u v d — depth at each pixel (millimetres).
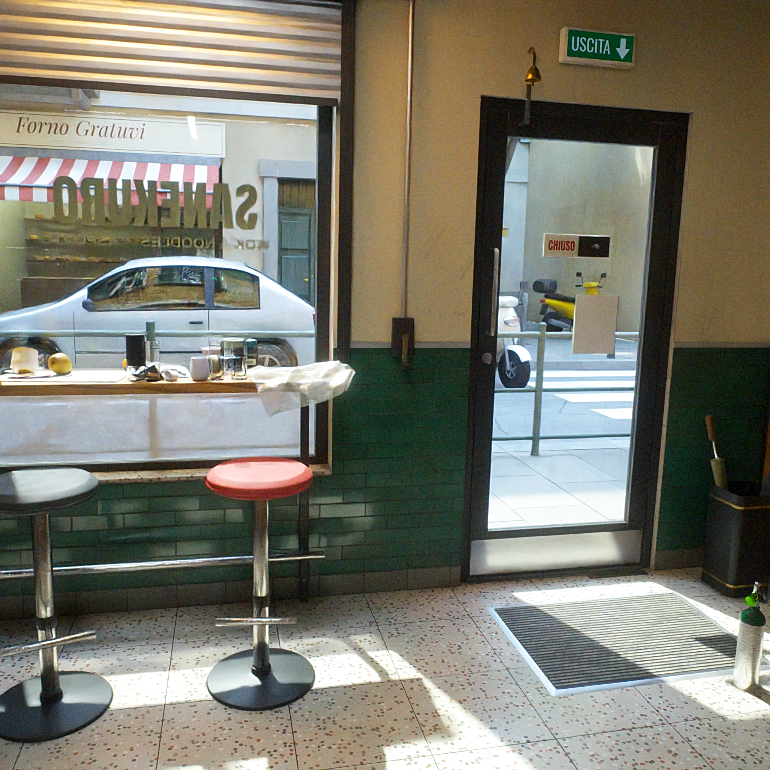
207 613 2963
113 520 2890
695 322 3326
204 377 2552
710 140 3193
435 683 2502
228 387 2543
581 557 3438
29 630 2787
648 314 3306
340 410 3021
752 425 3483
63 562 2875
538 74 2881
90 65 2566
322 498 3067
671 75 3102
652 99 3101
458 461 3176
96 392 2449
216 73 2662
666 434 3387
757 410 3476
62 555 2868
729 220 3278
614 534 3458
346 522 3109
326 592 3139
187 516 2953
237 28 2652
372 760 2101
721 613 3065
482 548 3315
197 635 2785
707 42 3114
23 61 2517
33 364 2516
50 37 2527
